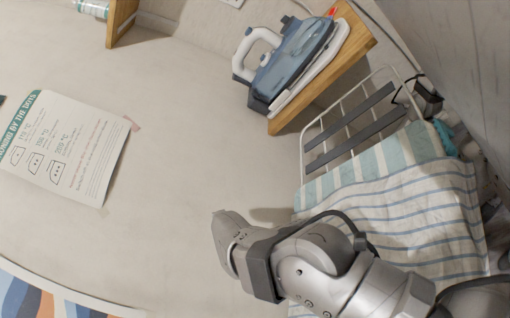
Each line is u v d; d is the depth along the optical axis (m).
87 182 0.357
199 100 0.577
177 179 0.462
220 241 0.246
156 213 0.411
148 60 0.547
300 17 0.553
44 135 0.334
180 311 0.353
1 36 0.303
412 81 0.668
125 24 0.496
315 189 0.448
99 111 0.416
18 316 0.183
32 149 0.310
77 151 0.366
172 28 0.607
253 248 0.166
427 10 0.059
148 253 0.372
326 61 0.443
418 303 0.086
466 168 0.203
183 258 0.401
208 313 0.375
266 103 0.609
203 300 0.383
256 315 0.416
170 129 0.500
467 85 0.066
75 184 0.343
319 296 0.121
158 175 0.444
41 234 0.276
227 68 0.688
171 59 0.589
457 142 0.761
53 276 0.261
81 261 0.302
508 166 0.074
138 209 0.396
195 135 0.527
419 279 0.101
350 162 0.380
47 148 0.329
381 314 0.096
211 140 0.544
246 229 0.213
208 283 0.403
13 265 0.216
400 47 0.549
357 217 0.330
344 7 0.439
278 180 0.597
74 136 0.370
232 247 0.219
